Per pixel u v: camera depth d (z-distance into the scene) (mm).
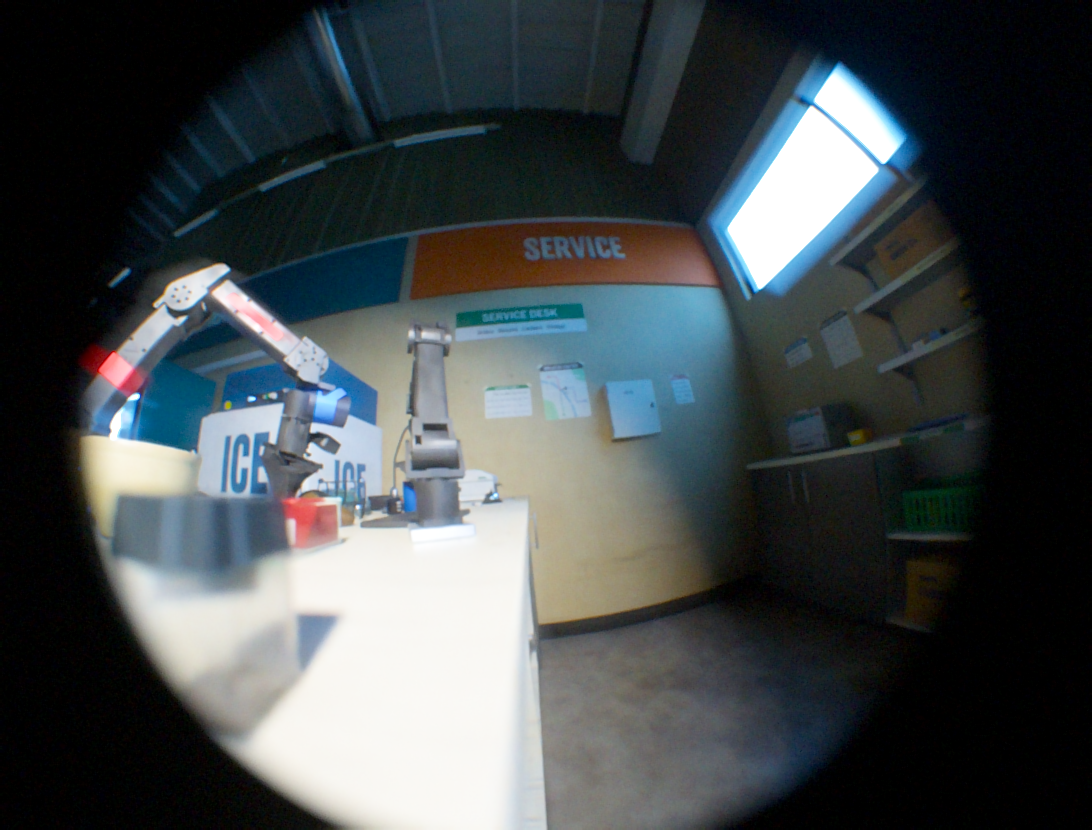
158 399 1160
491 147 2719
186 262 2312
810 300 1310
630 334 1964
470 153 2677
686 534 1607
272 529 57
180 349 1847
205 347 1854
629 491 1676
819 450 1093
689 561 1560
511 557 219
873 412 983
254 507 52
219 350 1876
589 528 1613
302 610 101
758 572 1527
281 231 2356
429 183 2462
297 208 2466
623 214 2383
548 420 1782
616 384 1764
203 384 1586
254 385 1121
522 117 2995
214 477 883
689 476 1706
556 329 1951
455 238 2144
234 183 2813
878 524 703
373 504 867
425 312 1974
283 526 63
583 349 1920
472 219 2293
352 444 1341
